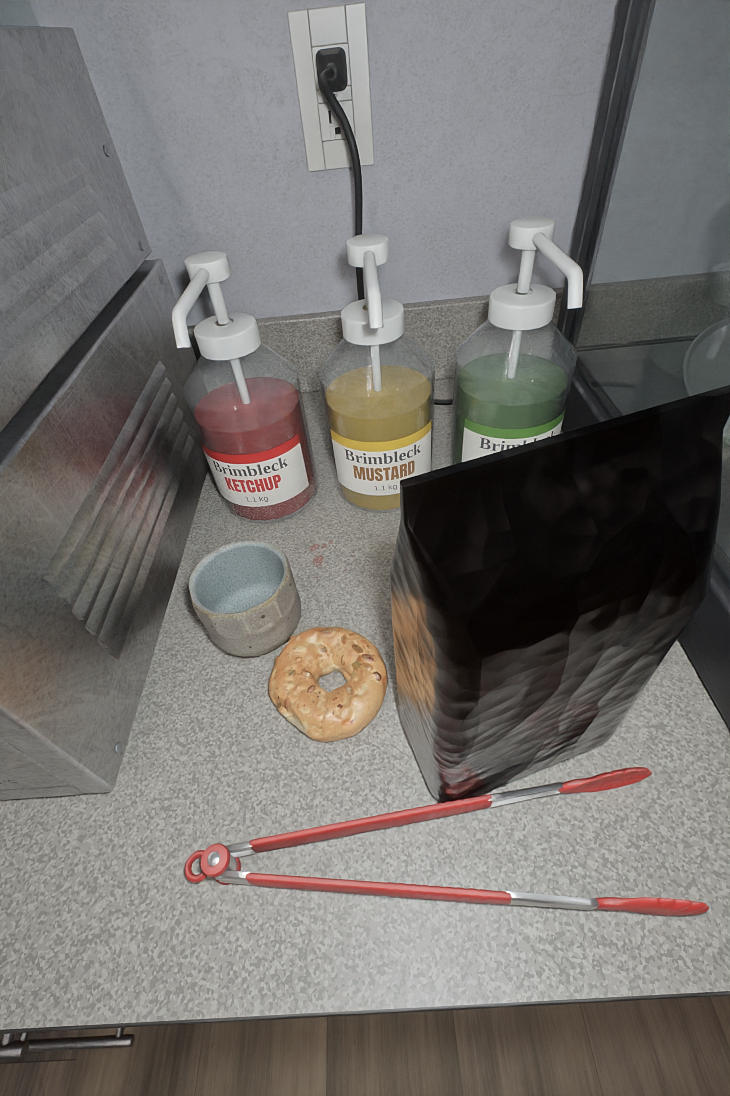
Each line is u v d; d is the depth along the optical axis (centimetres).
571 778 31.7
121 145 50.3
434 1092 83.3
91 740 30.4
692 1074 82.3
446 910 27.6
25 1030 25.7
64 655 28.6
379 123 49.8
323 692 35.1
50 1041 64.0
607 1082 82.5
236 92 47.8
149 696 38.3
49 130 31.5
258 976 26.3
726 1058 83.2
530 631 18.9
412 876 28.8
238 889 29.1
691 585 20.4
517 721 23.6
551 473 17.6
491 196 54.6
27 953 27.8
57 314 30.6
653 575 19.6
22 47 29.5
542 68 47.4
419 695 24.6
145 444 41.0
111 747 32.5
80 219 34.1
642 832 29.4
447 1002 25.0
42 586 27.2
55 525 28.8
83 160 35.2
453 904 27.7
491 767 27.3
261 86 47.5
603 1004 88.9
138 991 26.3
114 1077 87.7
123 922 28.5
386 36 45.4
